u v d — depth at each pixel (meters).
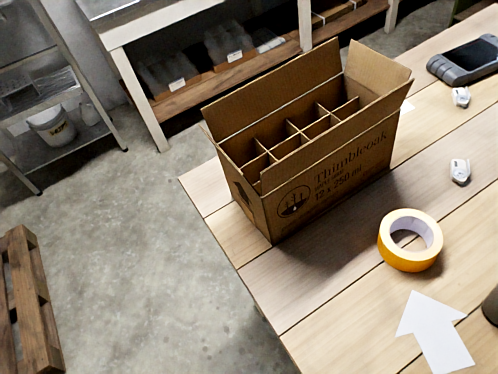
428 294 0.669
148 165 2.231
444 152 0.868
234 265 0.764
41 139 2.244
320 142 0.619
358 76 0.796
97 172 2.258
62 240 1.967
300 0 2.140
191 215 1.944
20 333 1.533
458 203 0.778
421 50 1.129
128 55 2.478
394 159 0.877
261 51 2.420
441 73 1.008
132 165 2.251
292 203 0.716
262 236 0.798
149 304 1.664
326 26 2.518
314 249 0.760
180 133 2.373
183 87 2.293
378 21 2.858
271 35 2.535
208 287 1.673
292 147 0.799
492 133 0.883
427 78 1.043
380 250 0.724
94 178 2.229
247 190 0.700
